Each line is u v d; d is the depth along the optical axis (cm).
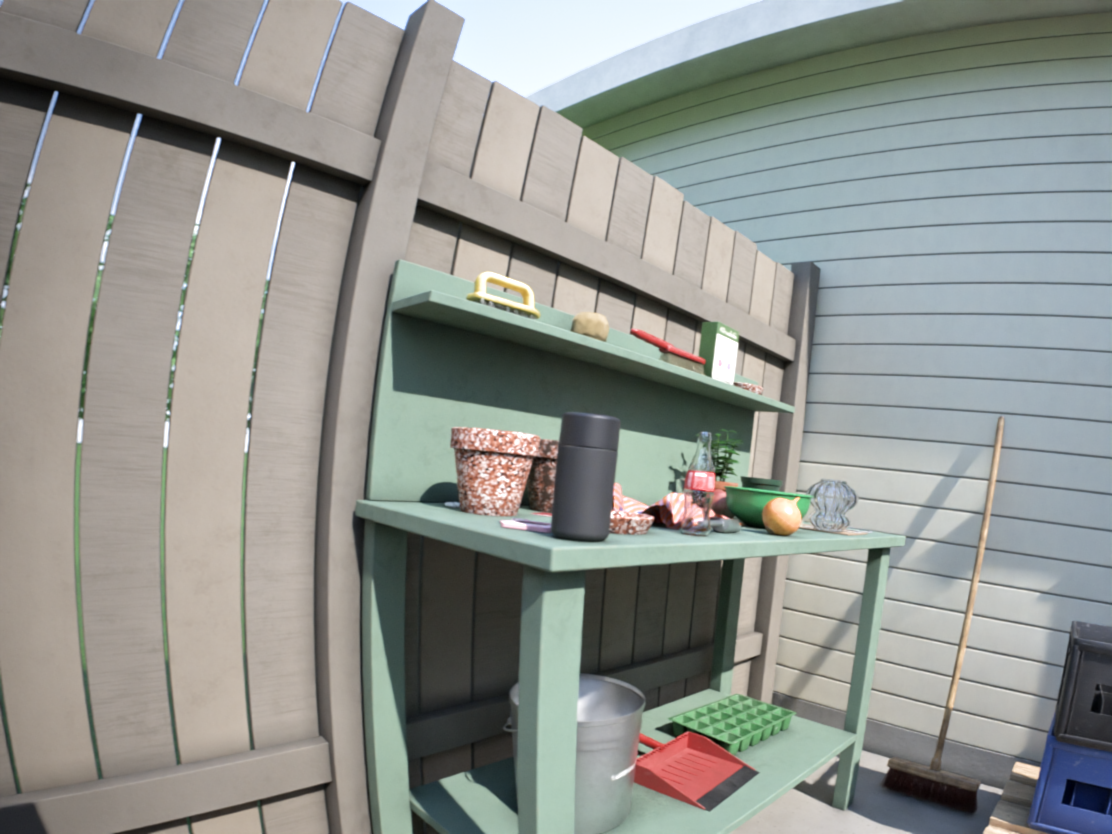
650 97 281.6
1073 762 143.9
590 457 75.7
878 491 230.0
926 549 220.9
